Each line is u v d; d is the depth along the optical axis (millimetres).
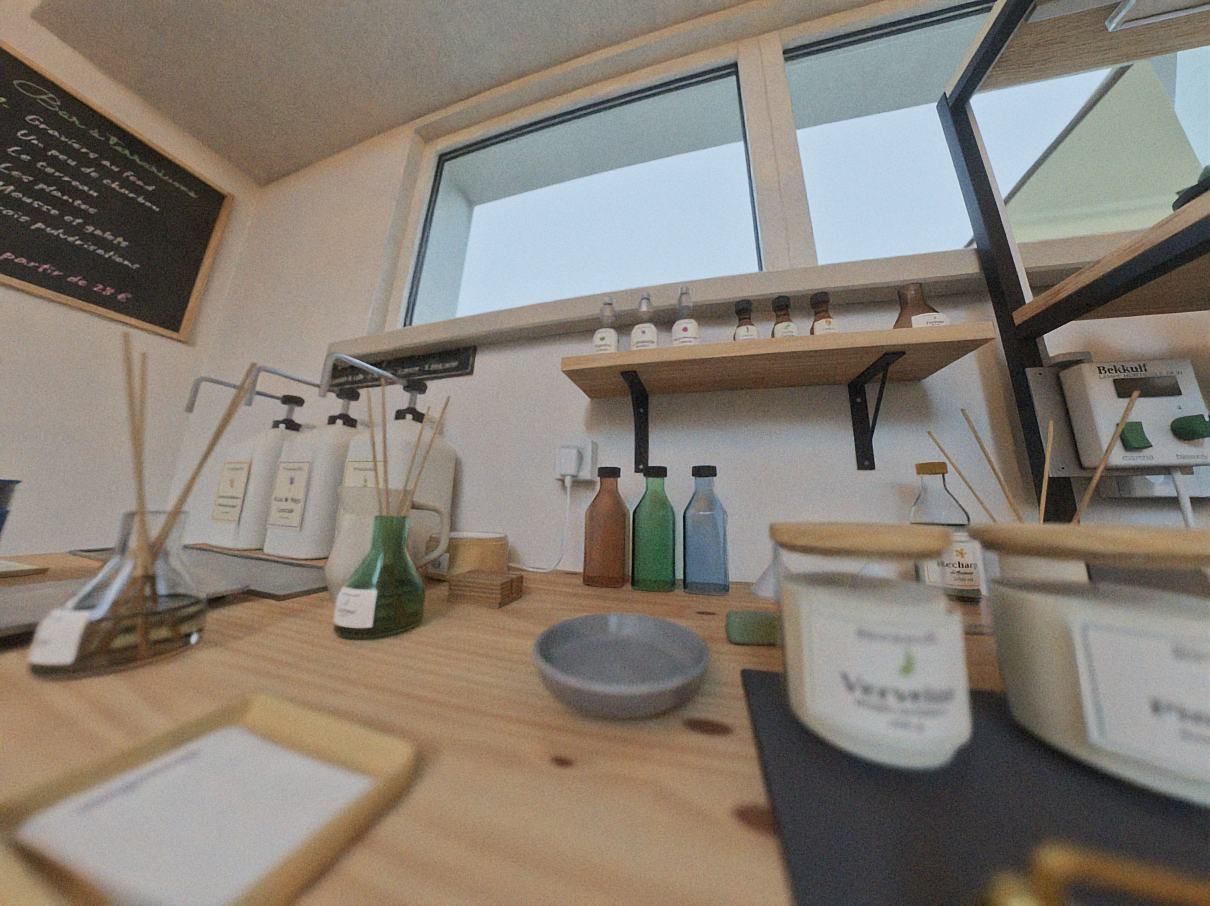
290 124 941
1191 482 336
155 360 894
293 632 242
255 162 1051
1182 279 286
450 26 739
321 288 895
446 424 673
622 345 602
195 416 957
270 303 957
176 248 928
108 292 804
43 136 703
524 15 723
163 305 903
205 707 149
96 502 785
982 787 107
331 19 719
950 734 106
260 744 121
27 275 688
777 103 671
